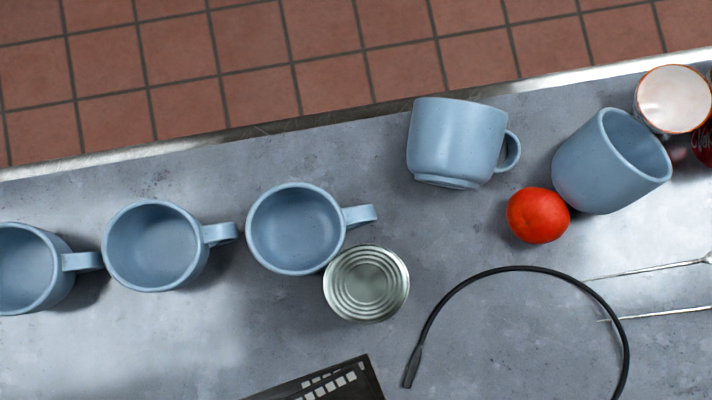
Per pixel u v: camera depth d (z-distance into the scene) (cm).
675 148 82.1
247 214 82.1
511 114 83.0
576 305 80.1
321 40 177.1
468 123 74.1
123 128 175.3
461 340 79.8
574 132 82.6
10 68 177.8
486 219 81.5
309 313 80.5
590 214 81.3
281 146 83.0
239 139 83.3
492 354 79.6
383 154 82.7
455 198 81.9
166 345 80.4
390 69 175.8
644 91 80.7
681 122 79.5
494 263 80.8
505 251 81.0
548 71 174.9
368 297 69.7
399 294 69.7
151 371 80.1
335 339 80.1
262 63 176.6
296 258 80.5
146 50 177.7
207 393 79.7
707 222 81.0
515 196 78.0
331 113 83.7
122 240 78.6
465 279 80.7
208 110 175.4
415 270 80.9
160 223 81.2
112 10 179.2
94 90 176.6
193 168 82.9
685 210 81.2
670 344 79.3
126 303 81.1
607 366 79.2
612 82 83.2
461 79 175.1
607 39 175.7
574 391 78.9
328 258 73.5
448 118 74.3
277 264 79.0
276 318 80.6
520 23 176.6
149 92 176.3
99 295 81.3
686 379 78.8
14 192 83.0
